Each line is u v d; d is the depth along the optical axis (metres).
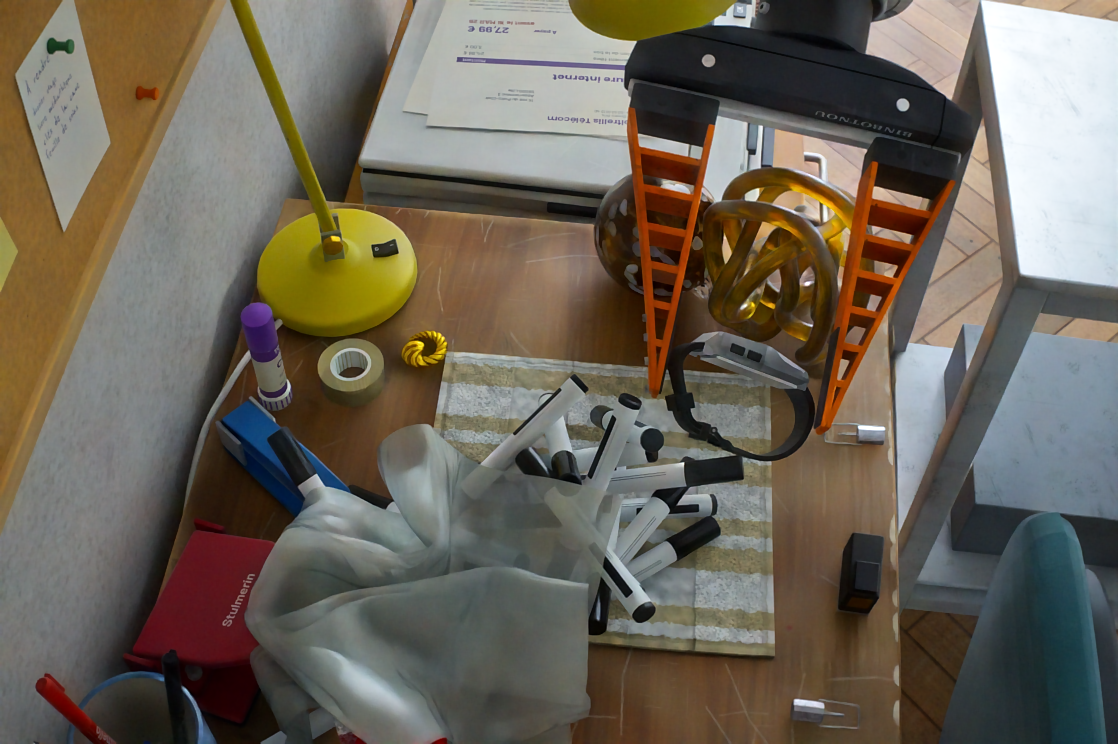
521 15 1.243
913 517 1.373
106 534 0.828
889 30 2.437
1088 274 1.060
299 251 1.034
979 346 1.170
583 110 1.161
